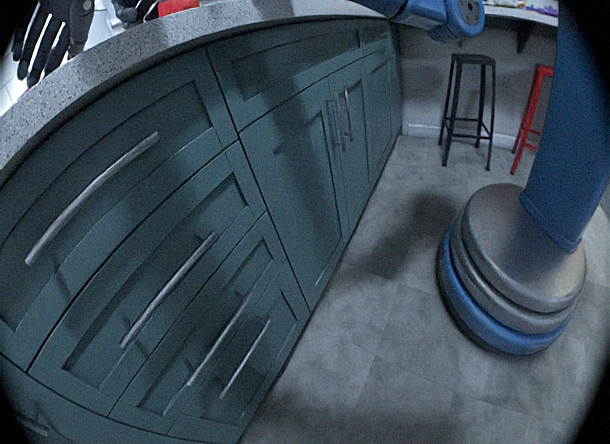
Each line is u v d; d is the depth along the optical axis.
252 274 0.457
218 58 0.281
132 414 0.238
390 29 1.023
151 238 0.256
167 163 0.257
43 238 0.116
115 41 0.138
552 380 0.331
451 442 0.398
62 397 0.143
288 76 0.430
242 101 0.340
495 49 0.869
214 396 0.410
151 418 0.269
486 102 1.116
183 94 0.259
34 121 0.092
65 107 0.117
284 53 0.404
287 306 0.607
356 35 0.672
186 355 0.337
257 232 0.436
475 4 0.231
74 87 0.119
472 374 0.499
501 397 0.406
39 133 0.104
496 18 0.735
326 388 0.640
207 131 0.299
